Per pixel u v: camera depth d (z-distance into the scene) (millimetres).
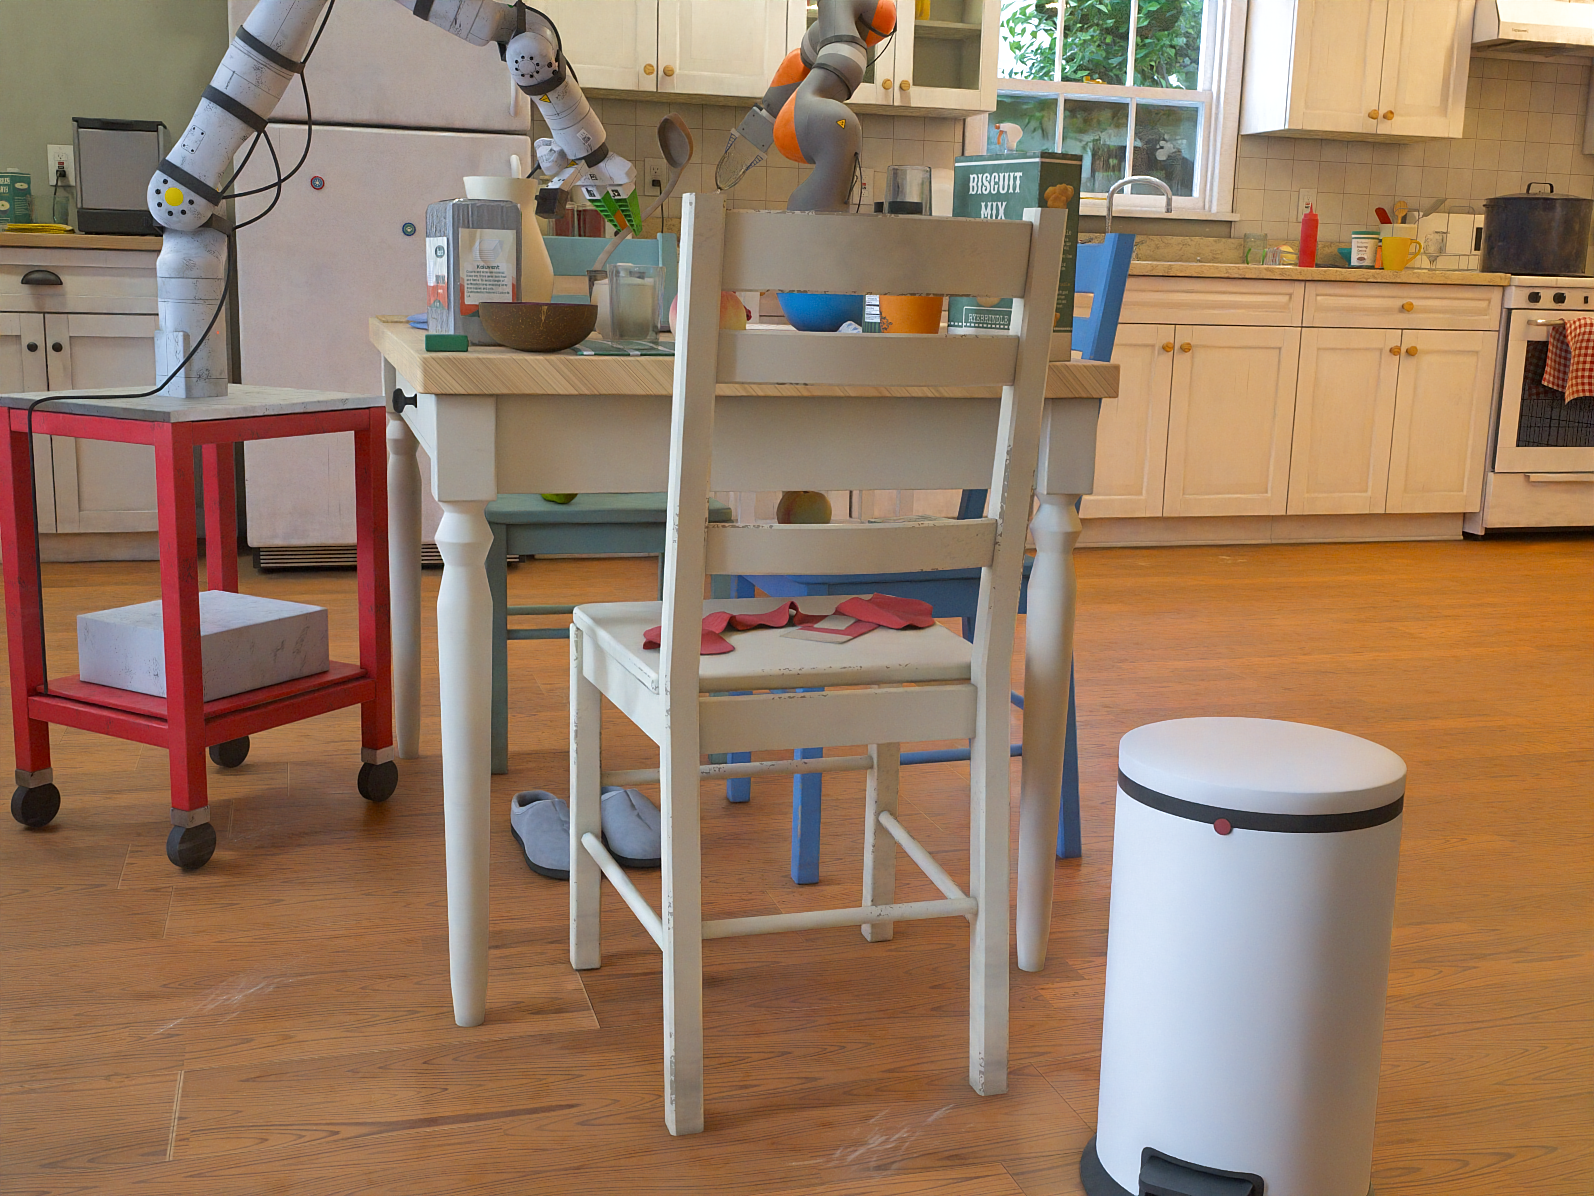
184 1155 1638
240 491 5248
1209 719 1668
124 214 4629
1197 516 5622
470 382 1758
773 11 5119
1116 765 3046
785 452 1910
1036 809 2080
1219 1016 1501
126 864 2413
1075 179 1941
